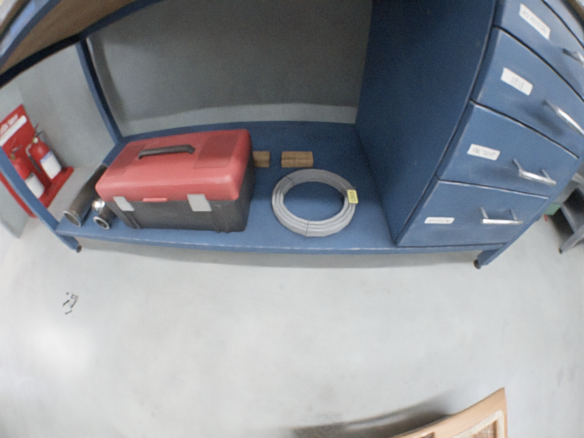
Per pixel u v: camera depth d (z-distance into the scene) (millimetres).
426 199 368
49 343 401
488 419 203
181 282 634
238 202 453
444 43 231
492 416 205
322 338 540
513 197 334
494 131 230
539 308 489
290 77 777
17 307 432
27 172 664
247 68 743
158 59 662
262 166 693
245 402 426
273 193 583
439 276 639
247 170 517
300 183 649
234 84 798
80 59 493
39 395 239
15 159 558
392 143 512
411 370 462
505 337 461
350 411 408
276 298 614
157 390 415
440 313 559
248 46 668
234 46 664
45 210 480
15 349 301
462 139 254
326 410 414
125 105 810
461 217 399
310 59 712
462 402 366
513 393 320
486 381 386
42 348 375
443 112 285
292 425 389
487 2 106
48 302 505
